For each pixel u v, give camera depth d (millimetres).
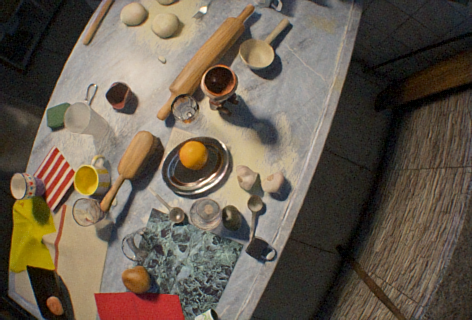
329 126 821
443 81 1052
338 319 1424
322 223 1750
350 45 831
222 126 823
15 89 968
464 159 906
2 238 1730
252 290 804
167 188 817
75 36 1790
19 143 1038
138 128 823
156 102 825
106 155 819
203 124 824
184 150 752
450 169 996
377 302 1160
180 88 760
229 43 781
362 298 1306
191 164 754
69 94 826
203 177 817
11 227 1735
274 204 817
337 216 1752
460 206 852
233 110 825
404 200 1321
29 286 799
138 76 828
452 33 960
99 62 830
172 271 806
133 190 816
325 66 832
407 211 1254
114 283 805
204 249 809
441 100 1198
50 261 802
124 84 772
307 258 1742
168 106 778
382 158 1758
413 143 1406
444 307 759
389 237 1330
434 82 1127
